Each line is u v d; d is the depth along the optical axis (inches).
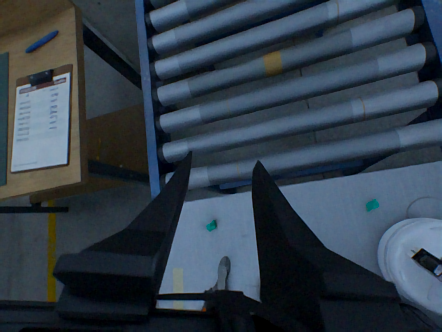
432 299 14.00
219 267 19.42
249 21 23.23
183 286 20.51
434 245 14.24
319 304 3.13
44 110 29.23
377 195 17.24
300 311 3.59
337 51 19.98
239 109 21.62
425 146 17.33
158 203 4.17
